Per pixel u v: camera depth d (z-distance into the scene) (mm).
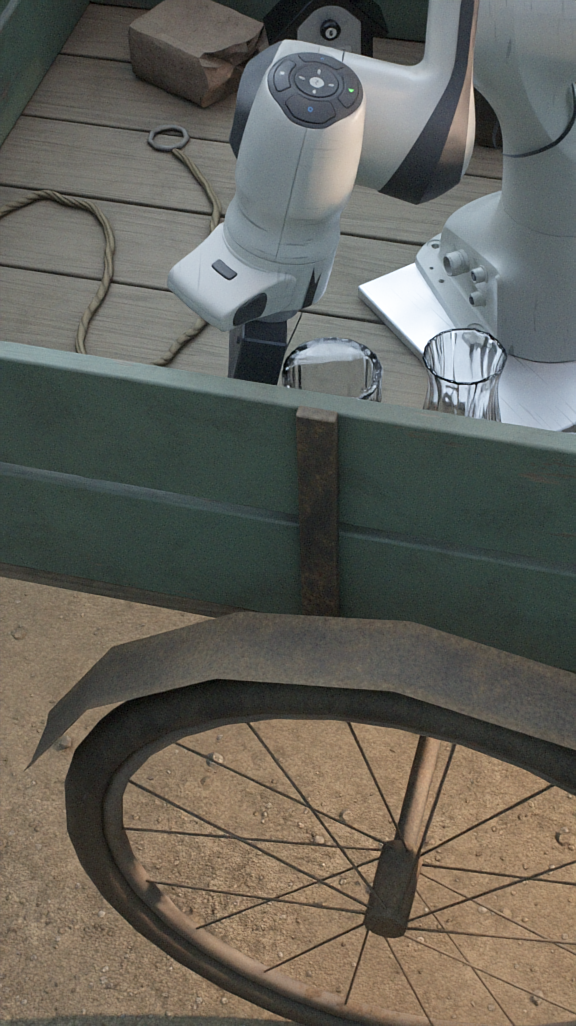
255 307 1253
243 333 1292
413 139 1257
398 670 1276
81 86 1971
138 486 1368
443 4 1239
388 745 2034
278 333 1299
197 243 1770
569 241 1521
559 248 1527
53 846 1956
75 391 1287
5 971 1853
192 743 2046
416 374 1625
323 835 1954
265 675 1301
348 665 1291
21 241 1781
